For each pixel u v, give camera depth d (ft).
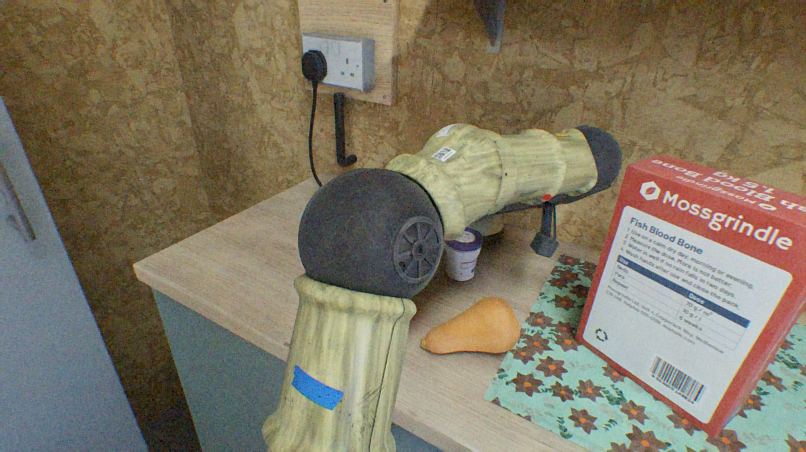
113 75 3.457
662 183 1.431
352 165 3.298
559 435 1.516
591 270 2.375
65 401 2.444
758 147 1.989
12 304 2.093
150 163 3.909
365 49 2.616
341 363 0.876
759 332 1.317
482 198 1.084
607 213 2.457
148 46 3.618
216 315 2.048
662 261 1.496
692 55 1.975
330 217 0.876
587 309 1.811
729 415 1.492
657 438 1.517
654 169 1.476
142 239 4.049
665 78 2.061
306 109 3.307
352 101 3.054
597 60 2.174
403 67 2.741
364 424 0.894
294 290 2.159
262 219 2.761
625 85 2.156
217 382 2.473
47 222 2.118
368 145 3.140
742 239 1.287
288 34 3.104
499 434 1.514
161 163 3.996
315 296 0.881
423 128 2.846
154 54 3.675
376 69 2.754
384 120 2.979
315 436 0.874
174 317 2.411
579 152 1.422
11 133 1.907
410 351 1.832
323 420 0.874
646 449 1.481
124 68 3.510
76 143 3.372
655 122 2.155
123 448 2.859
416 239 0.889
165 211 4.165
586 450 1.473
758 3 1.798
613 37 2.100
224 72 3.608
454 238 1.064
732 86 1.947
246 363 2.181
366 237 0.847
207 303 2.060
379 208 0.862
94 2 3.217
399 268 0.863
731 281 1.340
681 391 1.569
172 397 4.888
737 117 1.983
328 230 0.872
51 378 2.344
